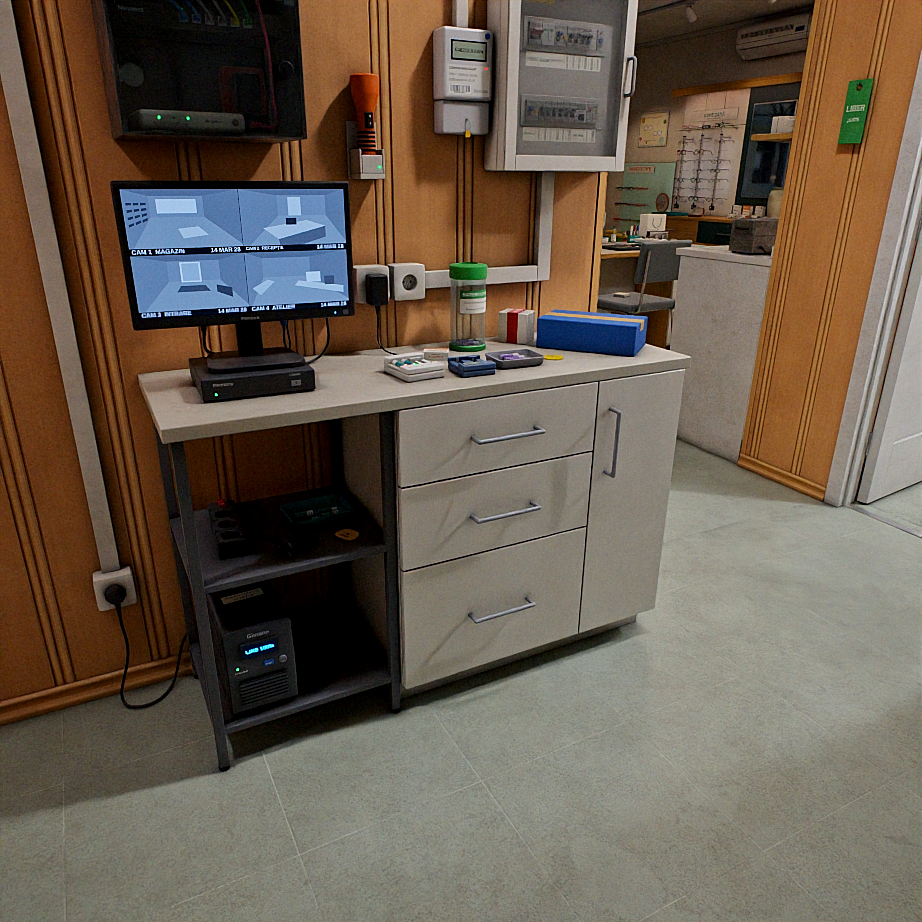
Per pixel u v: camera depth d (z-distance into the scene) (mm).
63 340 1480
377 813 1467
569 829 1434
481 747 1638
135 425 1620
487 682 1849
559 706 1766
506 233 1884
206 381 1364
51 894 1299
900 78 2376
